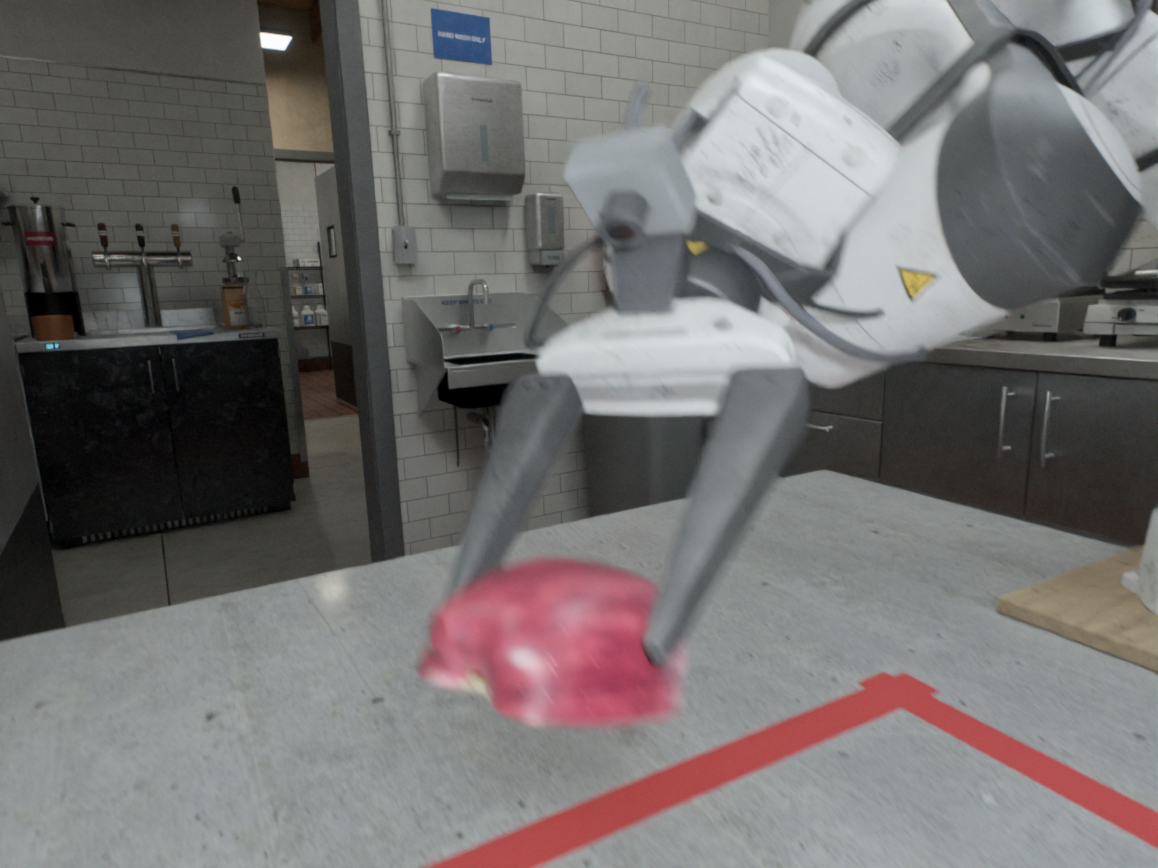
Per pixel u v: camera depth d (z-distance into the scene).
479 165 2.308
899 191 0.338
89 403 3.171
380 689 0.620
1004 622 0.703
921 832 0.446
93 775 0.524
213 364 3.385
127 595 2.737
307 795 0.494
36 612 1.717
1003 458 1.753
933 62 0.427
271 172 4.011
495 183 2.365
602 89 2.626
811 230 0.285
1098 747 0.520
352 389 6.608
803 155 0.265
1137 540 1.538
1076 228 0.301
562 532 0.991
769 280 0.292
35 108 3.477
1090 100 0.616
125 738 0.566
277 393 3.544
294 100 5.792
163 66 3.697
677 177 0.248
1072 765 0.502
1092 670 0.617
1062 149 0.296
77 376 3.135
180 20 3.704
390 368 2.399
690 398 0.272
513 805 0.478
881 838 0.442
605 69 2.620
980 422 1.789
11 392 1.832
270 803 0.488
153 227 3.780
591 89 2.605
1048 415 1.616
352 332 2.444
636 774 0.503
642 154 0.237
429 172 2.349
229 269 3.739
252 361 3.466
